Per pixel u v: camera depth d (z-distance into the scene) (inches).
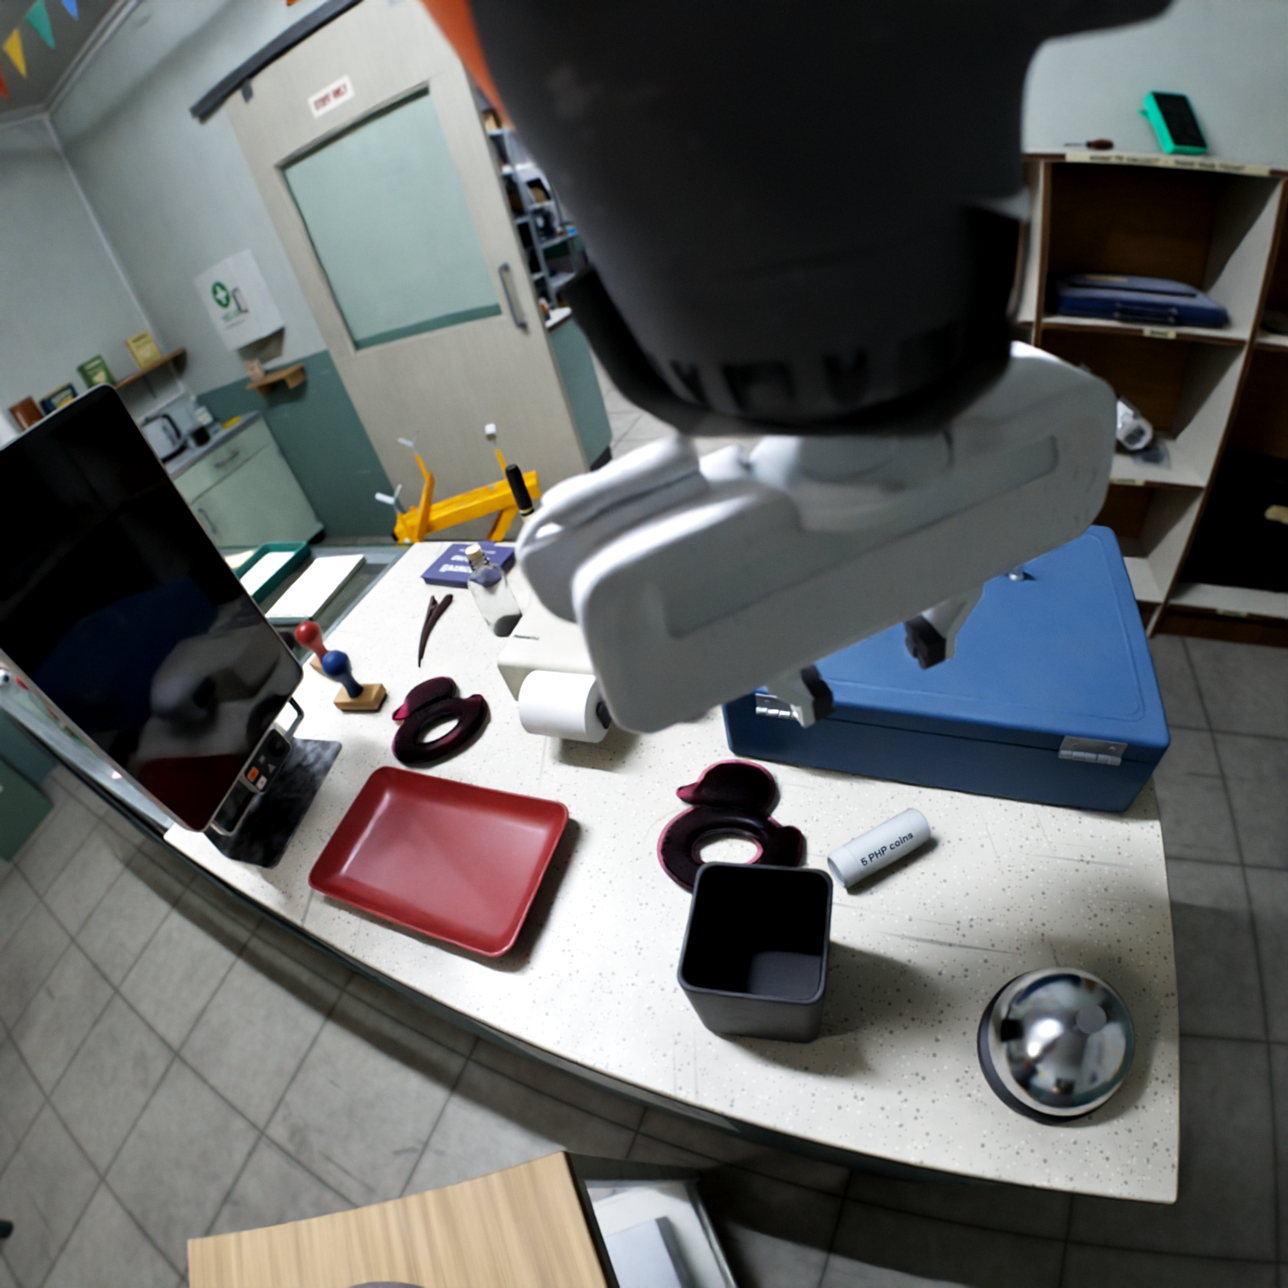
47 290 76.34
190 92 59.80
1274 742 45.81
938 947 12.92
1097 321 41.77
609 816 17.88
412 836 18.61
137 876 67.16
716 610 7.23
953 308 3.99
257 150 63.69
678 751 19.06
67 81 60.22
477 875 17.11
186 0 49.26
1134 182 39.25
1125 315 40.66
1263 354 43.23
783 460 7.17
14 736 83.55
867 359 4.30
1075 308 42.28
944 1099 10.50
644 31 2.58
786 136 3.03
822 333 4.13
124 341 90.16
